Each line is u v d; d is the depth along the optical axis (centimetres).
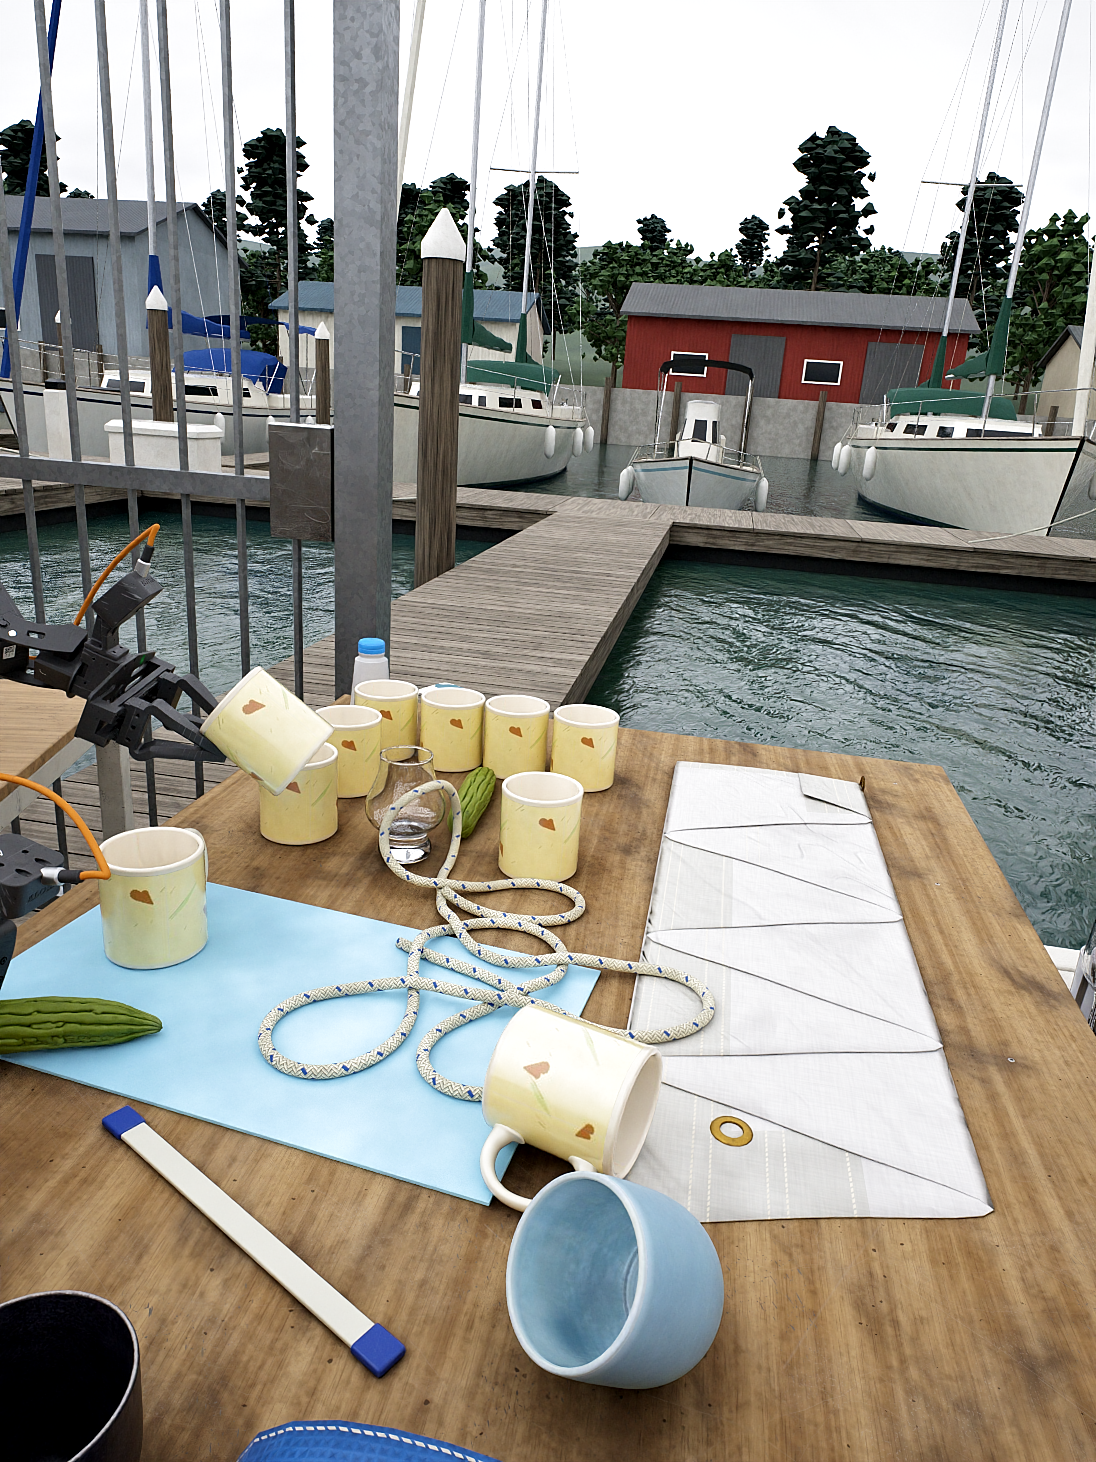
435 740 123.5
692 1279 45.5
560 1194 49.8
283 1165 60.4
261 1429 45.1
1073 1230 59.6
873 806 123.2
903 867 106.8
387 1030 73.4
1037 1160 65.1
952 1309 53.7
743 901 95.3
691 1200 59.7
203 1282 52.3
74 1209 56.2
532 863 96.6
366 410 167.9
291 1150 61.6
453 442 706.0
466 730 123.3
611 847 106.8
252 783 117.2
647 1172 61.7
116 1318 40.7
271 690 86.5
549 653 504.0
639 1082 64.3
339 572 177.6
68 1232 54.7
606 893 96.7
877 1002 80.7
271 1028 71.7
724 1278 54.7
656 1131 65.2
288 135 160.2
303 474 172.9
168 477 180.4
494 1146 60.0
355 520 174.1
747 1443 46.0
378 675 142.2
